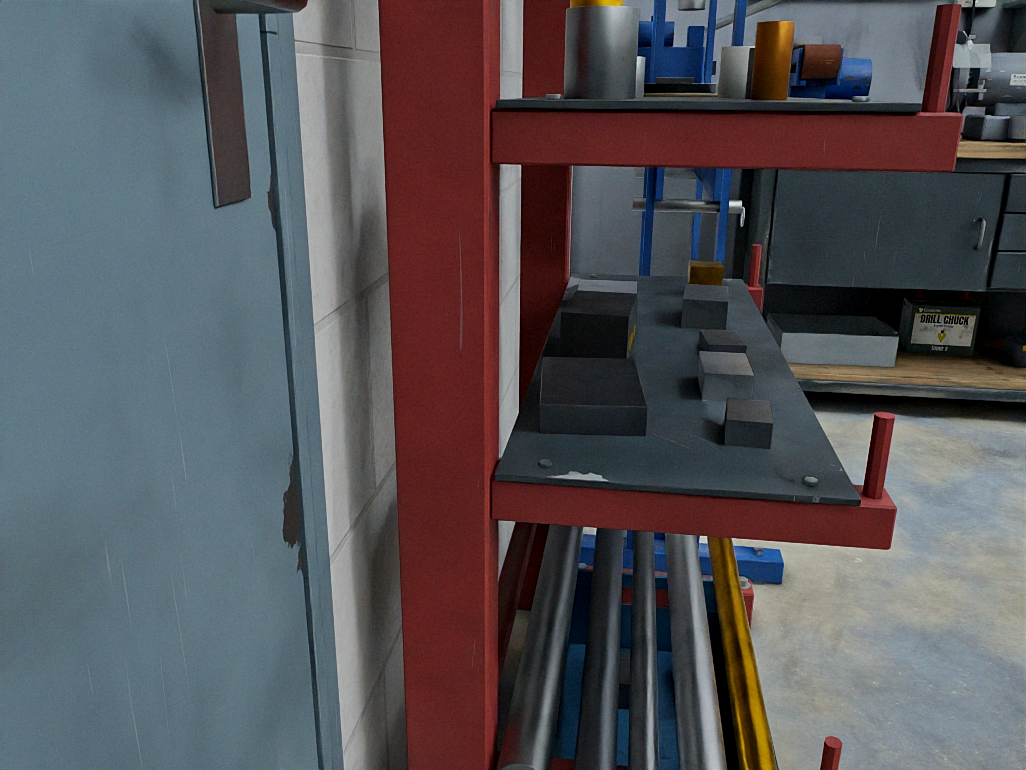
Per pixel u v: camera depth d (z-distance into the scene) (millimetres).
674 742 1344
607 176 3171
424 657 783
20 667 344
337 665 744
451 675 785
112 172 387
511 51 1544
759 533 707
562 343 1017
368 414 795
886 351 2729
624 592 1641
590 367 902
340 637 748
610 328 998
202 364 479
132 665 425
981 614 1686
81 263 369
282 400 593
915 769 1299
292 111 574
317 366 657
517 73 1633
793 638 1608
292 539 625
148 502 431
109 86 382
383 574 876
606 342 1004
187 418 465
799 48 2416
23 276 334
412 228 659
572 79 701
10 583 336
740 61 868
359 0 709
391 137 639
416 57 618
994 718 1406
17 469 336
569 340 1014
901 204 2465
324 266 661
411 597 765
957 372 2692
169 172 434
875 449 684
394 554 915
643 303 1303
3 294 324
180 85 440
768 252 2557
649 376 970
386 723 920
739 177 3103
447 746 812
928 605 1714
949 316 2834
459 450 712
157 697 450
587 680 917
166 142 430
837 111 615
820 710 1421
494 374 722
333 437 702
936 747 1343
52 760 367
